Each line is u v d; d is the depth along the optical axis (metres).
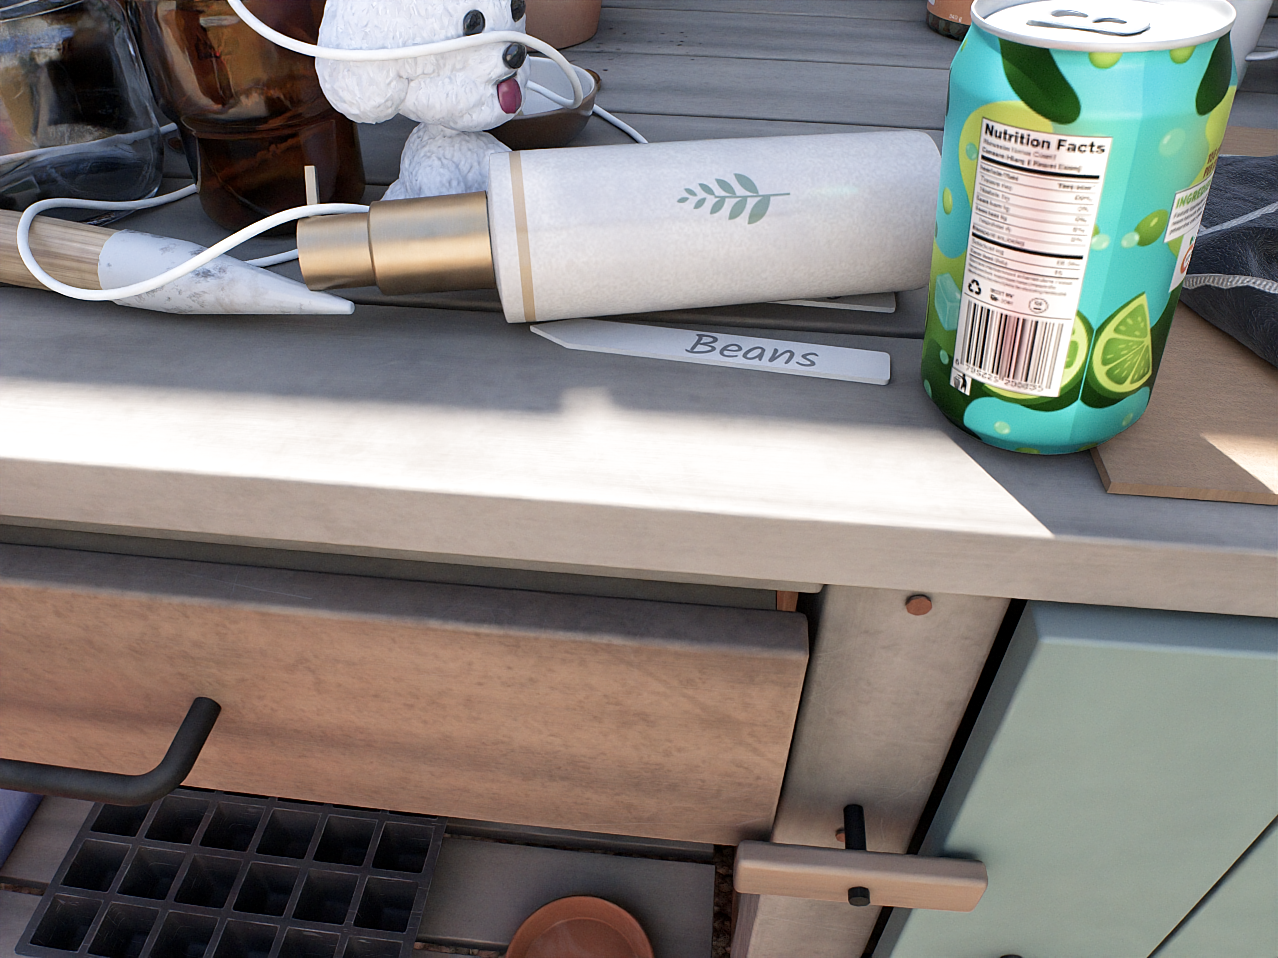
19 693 0.340
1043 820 0.320
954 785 0.332
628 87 0.505
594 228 0.287
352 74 0.292
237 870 0.819
